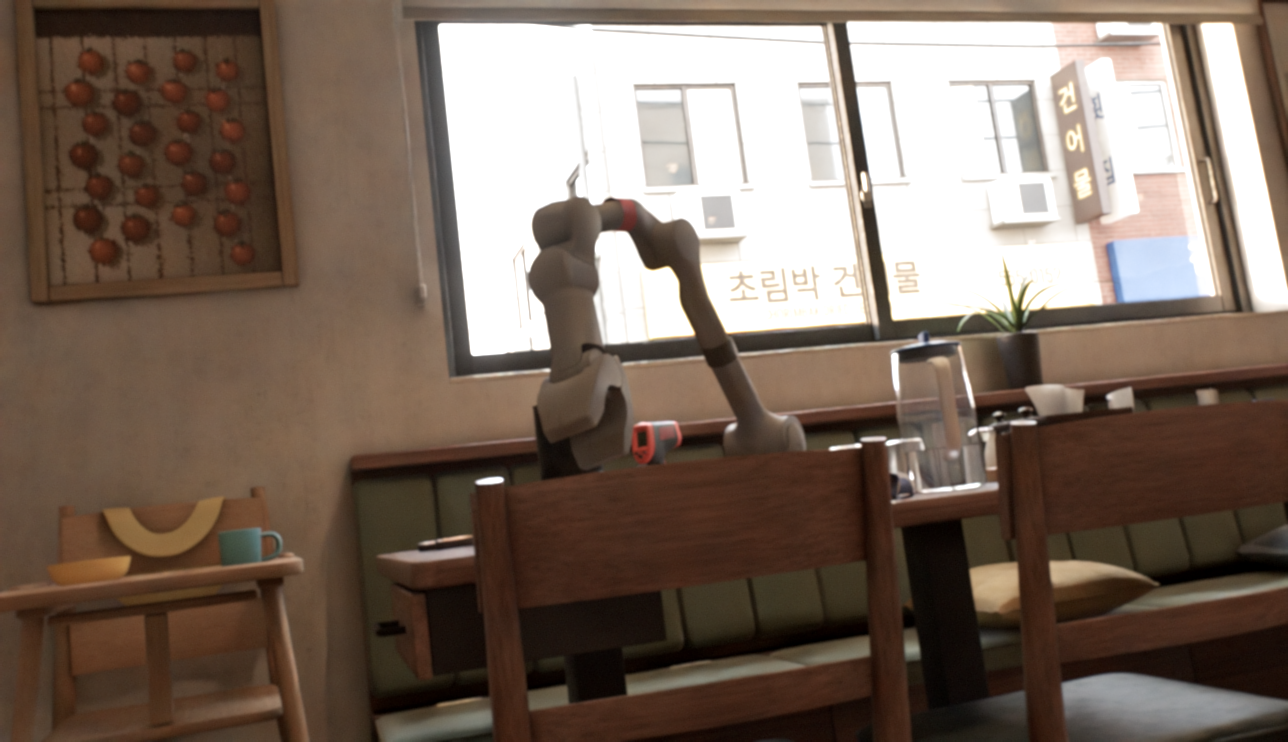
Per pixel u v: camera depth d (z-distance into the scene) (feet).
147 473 7.089
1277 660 7.265
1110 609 7.022
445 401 7.651
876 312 9.119
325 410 7.436
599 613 3.823
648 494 3.285
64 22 7.391
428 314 7.721
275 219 7.532
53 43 7.351
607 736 3.263
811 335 9.056
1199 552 8.404
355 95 7.845
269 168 7.579
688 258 5.267
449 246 8.406
